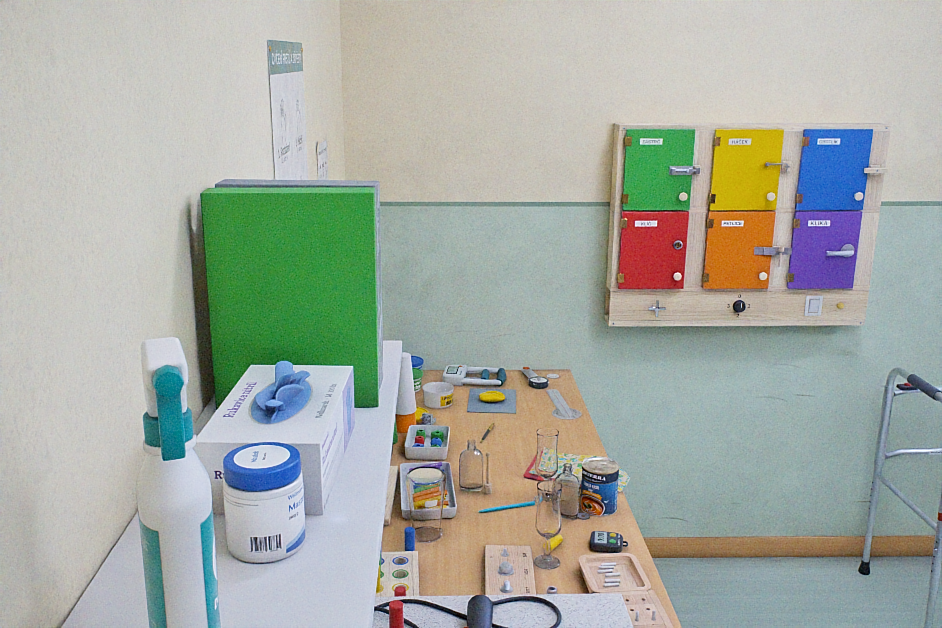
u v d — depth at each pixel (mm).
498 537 2041
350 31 2818
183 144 1054
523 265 3039
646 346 3133
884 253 3072
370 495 906
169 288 996
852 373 3186
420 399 2854
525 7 2817
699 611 3033
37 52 671
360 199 1059
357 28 2816
